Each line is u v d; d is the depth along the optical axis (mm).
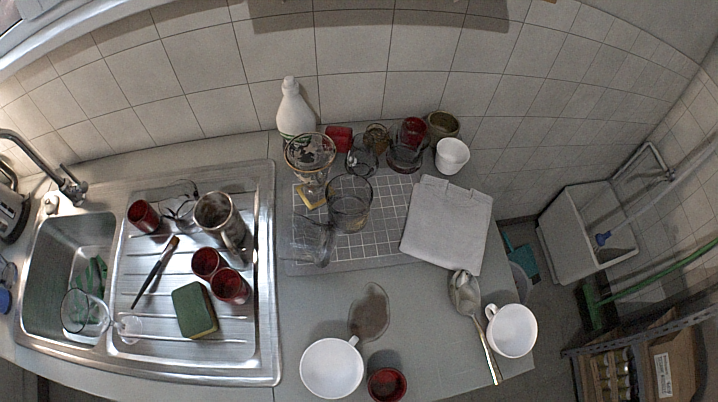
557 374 1069
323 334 478
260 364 445
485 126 792
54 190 629
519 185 1129
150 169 663
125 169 665
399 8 480
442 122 693
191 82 560
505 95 688
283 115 539
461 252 537
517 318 453
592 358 957
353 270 539
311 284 525
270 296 508
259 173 649
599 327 1070
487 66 606
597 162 1041
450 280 525
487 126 792
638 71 578
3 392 557
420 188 610
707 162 552
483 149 887
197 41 481
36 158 444
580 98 697
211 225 568
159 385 409
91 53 427
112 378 401
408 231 555
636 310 967
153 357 439
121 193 623
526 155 940
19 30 328
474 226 562
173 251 554
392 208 603
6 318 411
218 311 497
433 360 449
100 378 395
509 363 434
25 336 400
